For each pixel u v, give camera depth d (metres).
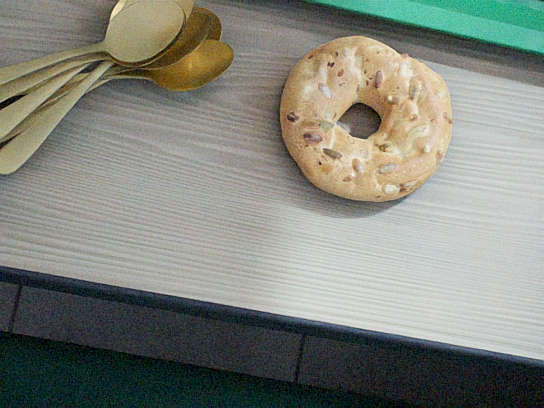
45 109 0.736
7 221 0.724
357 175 0.703
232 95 0.739
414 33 0.747
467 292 0.711
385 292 0.712
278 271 0.715
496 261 0.715
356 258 0.716
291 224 0.721
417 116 0.706
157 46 0.712
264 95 0.739
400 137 0.706
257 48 0.746
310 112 0.707
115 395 1.001
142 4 0.721
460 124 0.733
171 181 0.728
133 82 0.742
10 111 0.724
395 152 0.706
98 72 0.724
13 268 0.718
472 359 0.713
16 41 0.749
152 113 0.737
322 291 0.712
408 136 0.704
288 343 1.460
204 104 0.738
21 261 0.718
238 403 1.003
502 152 0.729
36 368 1.011
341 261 0.716
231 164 0.730
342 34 0.747
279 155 0.731
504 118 0.734
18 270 0.718
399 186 0.707
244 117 0.736
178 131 0.735
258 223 0.722
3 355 1.017
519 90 0.738
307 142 0.704
